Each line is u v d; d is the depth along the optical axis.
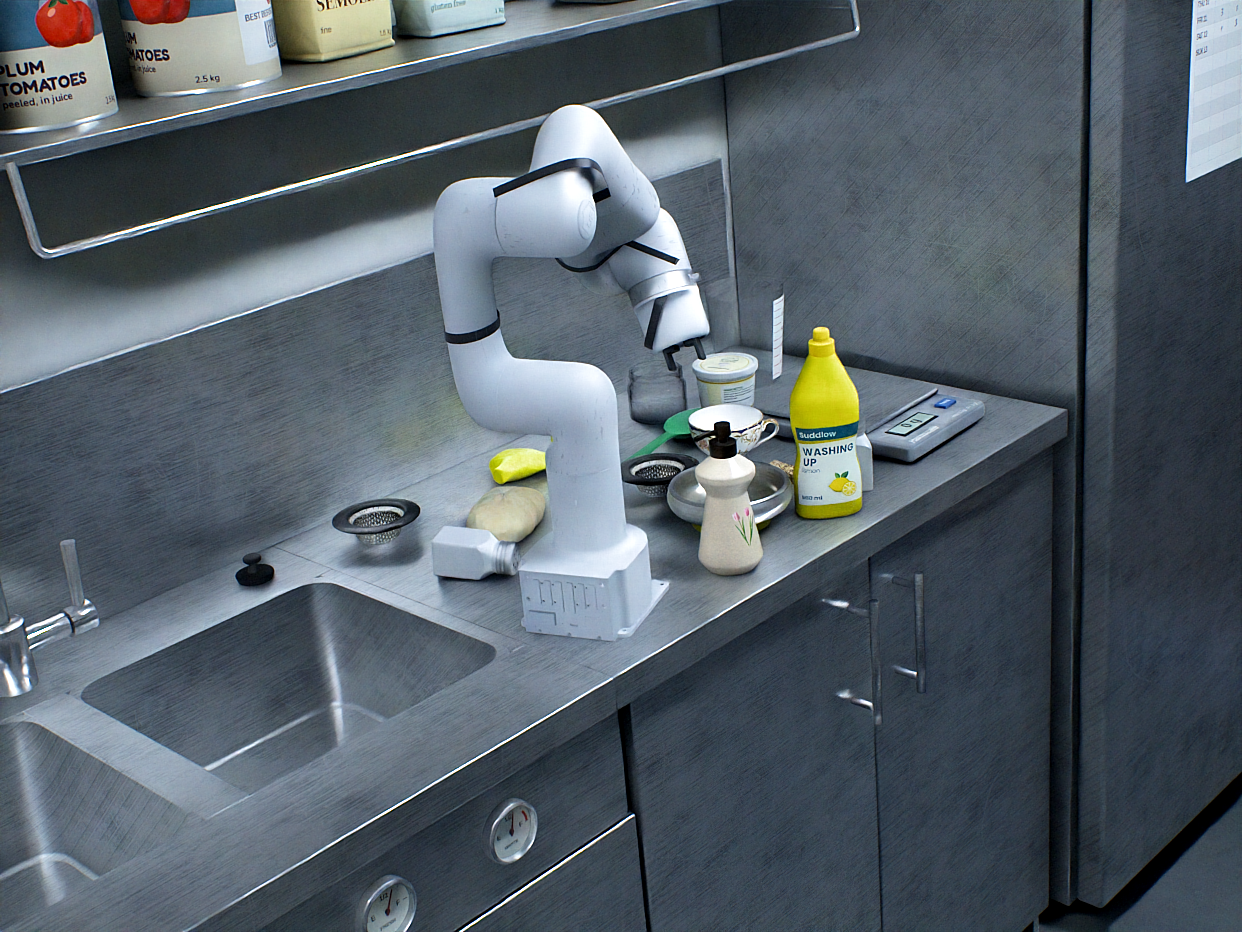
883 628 2.144
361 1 1.886
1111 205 2.215
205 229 1.992
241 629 1.978
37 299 1.858
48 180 1.838
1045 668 2.487
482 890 1.701
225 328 2.024
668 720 1.863
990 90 2.279
